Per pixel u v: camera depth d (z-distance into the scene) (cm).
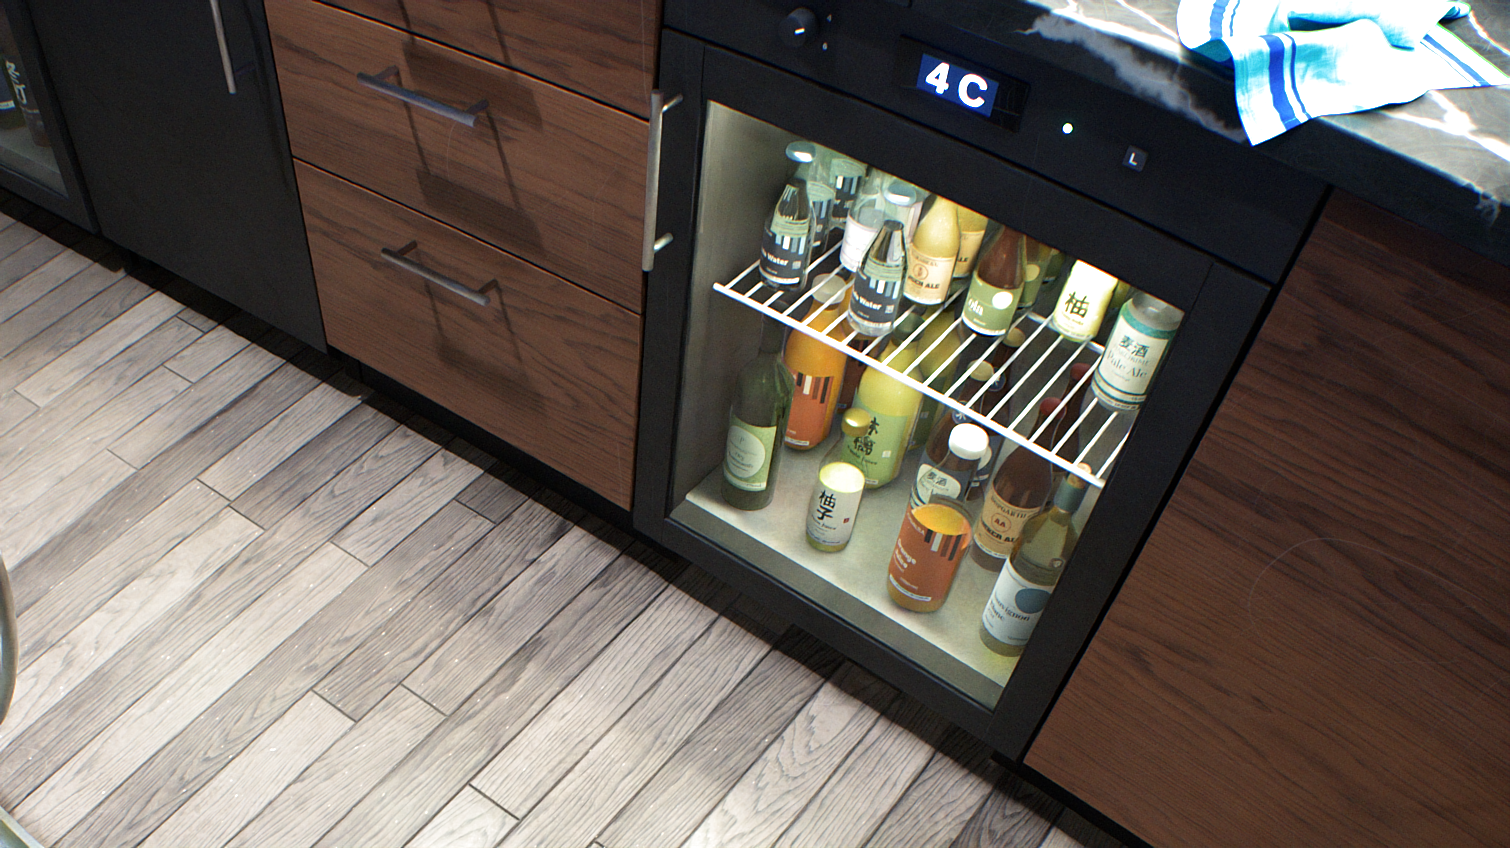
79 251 217.4
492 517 178.3
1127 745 128.5
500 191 133.4
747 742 157.6
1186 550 106.0
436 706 161.7
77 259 216.1
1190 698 117.6
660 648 165.5
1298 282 81.8
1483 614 88.5
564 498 179.8
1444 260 73.3
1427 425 81.9
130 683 165.4
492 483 181.8
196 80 154.3
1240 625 107.2
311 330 181.8
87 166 189.8
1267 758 115.5
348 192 151.3
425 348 165.5
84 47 165.2
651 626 167.4
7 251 219.0
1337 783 111.0
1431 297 75.6
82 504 183.1
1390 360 80.7
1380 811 109.3
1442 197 70.0
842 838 150.2
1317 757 110.8
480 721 160.4
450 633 167.8
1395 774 105.2
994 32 83.2
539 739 158.7
